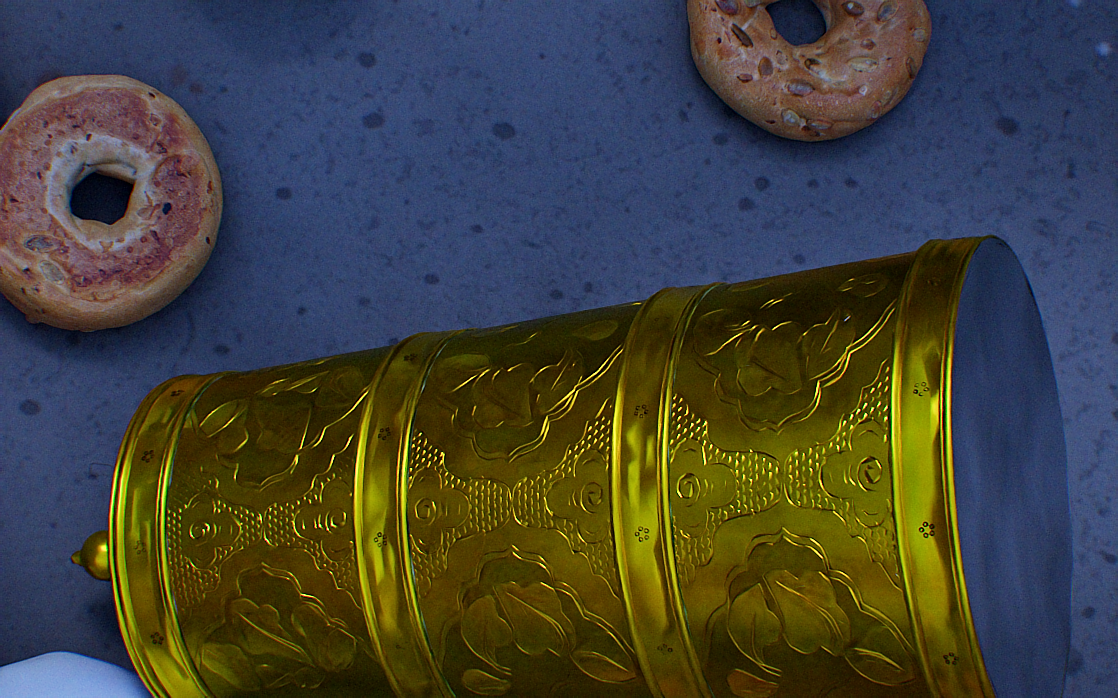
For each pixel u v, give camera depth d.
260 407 0.897
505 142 1.046
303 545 0.869
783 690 0.828
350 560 0.862
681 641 0.827
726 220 1.048
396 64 1.049
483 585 0.846
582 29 1.061
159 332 1.014
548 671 0.852
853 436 0.799
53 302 0.986
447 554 0.849
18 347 1.008
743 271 1.043
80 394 1.006
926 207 1.057
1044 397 0.897
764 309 0.839
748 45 1.038
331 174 1.036
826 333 0.819
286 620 0.876
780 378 0.816
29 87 1.032
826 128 1.042
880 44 1.044
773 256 1.046
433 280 1.030
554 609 0.839
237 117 1.038
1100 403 1.045
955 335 0.800
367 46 1.050
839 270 0.849
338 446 0.872
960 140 1.065
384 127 1.043
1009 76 1.074
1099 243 1.061
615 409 0.832
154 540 0.890
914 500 0.788
